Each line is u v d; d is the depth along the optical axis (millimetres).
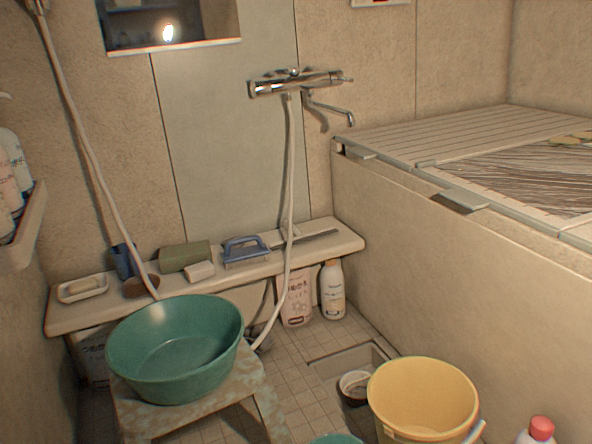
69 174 1172
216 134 1284
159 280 1173
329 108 1168
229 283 1207
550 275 743
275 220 1450
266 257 1260
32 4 967
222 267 1252
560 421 791
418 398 1053
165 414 856
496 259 853
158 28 1130
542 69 1468
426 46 1443
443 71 1500
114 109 1160
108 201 1121
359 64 1377
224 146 1304
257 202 1404
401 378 1037
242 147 1326
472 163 1053
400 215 1133
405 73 1448
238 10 1193
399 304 1242
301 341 1403
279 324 1490
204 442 1090
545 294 761
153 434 831
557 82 1429
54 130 1123
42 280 1183
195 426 1136
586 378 720
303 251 1297
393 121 1492
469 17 1467
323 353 1345
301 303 1445
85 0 1055
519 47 1530
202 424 1140
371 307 1412
